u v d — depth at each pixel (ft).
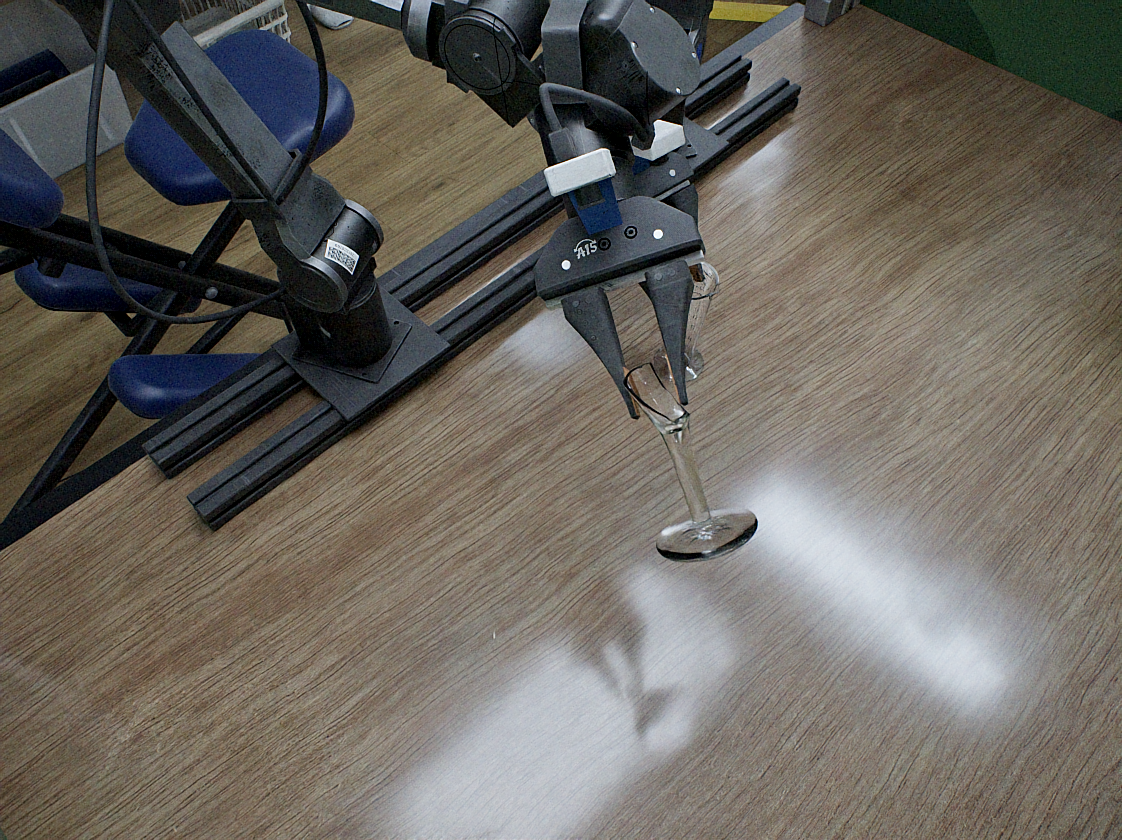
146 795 2.288
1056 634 2.480
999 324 3.108
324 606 2.567
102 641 2.522
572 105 1.868
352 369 2.882
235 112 2.308
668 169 2.671
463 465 2.826
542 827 2.226
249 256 7.333
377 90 8.550
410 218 7.552
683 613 2.533
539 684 2.427
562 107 1.875
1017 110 3.757
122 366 4.950
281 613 2.557
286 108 4.933
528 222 3.382
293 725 2.379
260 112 4.941
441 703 2.403
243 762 2.328
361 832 2.228
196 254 5.464
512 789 2.277
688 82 1.774
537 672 2.446
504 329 3.140
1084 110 3.746
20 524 2.749
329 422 2.807
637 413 1.864
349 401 2.827
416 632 2.517
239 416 2.864
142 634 2.531
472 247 3.229
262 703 2.413
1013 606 2.528
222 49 5.238
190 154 4.822
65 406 6.508
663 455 2.832
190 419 2.823
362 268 2.631
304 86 5.005
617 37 1.699
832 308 3.165
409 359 2.918
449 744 2.343
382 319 2.818
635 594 2.569
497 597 2.571
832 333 3.100
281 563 2.646
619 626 2.515
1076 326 3.096
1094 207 3.422
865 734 2.337
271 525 2.718
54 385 6.618
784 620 2.516
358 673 2.454
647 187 2.650
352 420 2.882
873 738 2.332
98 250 1.983
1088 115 3.728
